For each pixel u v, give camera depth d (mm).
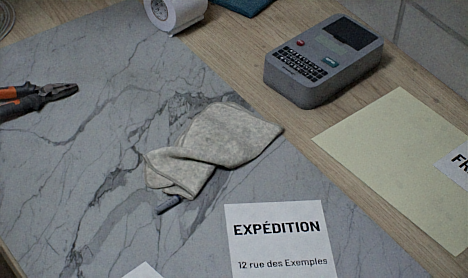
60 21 1543
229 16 1573
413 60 1509
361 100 1426
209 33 1534
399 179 1300
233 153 1293
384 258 1189
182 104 1394
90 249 1176
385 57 1511
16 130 1334
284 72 1390
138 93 1408
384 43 1539
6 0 1578
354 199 1269
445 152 1346
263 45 1517
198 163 1284
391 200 1269
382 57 1510
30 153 1300
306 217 1235
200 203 1246
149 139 1334
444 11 1402
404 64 1500
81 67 1448
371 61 1462
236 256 1179
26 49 1477
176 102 1397
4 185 1251
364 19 1586
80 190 1252
